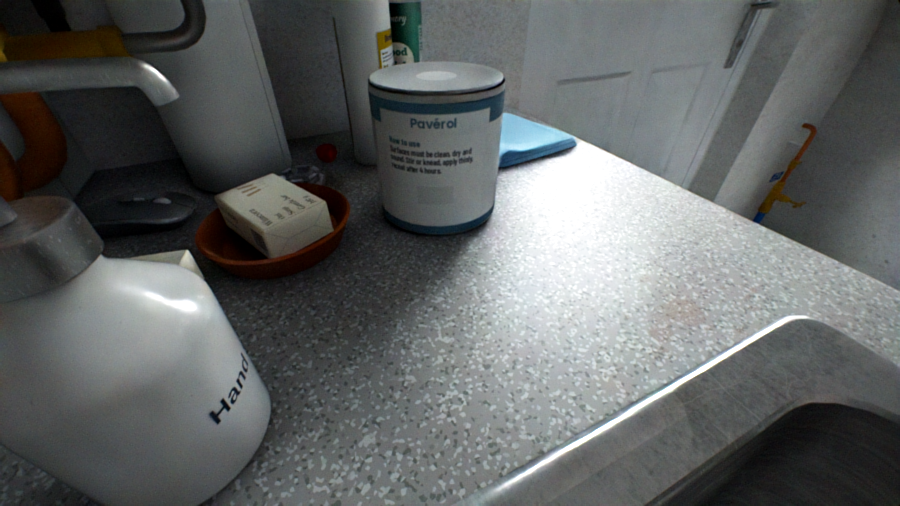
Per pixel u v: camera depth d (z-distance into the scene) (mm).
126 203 321
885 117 1097
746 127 1083
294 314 245
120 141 444
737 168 1169
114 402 108
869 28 1041
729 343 222
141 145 455
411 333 232
